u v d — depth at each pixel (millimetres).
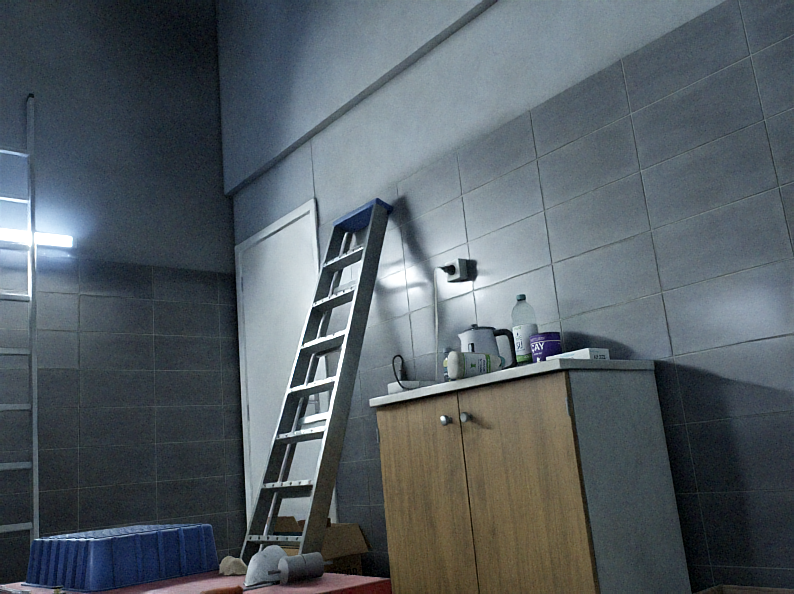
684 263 2324
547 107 2805
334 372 3792
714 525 2191
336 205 3906
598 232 2584
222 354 4557
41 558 2053
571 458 2040
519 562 2159
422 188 3346
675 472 2299
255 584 1635
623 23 2578
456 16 3170
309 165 4147
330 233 3911
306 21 4159
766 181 2141
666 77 2418
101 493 3938
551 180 2765
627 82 2534
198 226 4670
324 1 4023
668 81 2412
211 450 4371
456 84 3234
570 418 2053
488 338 2717
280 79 4349
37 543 2097
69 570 1911
